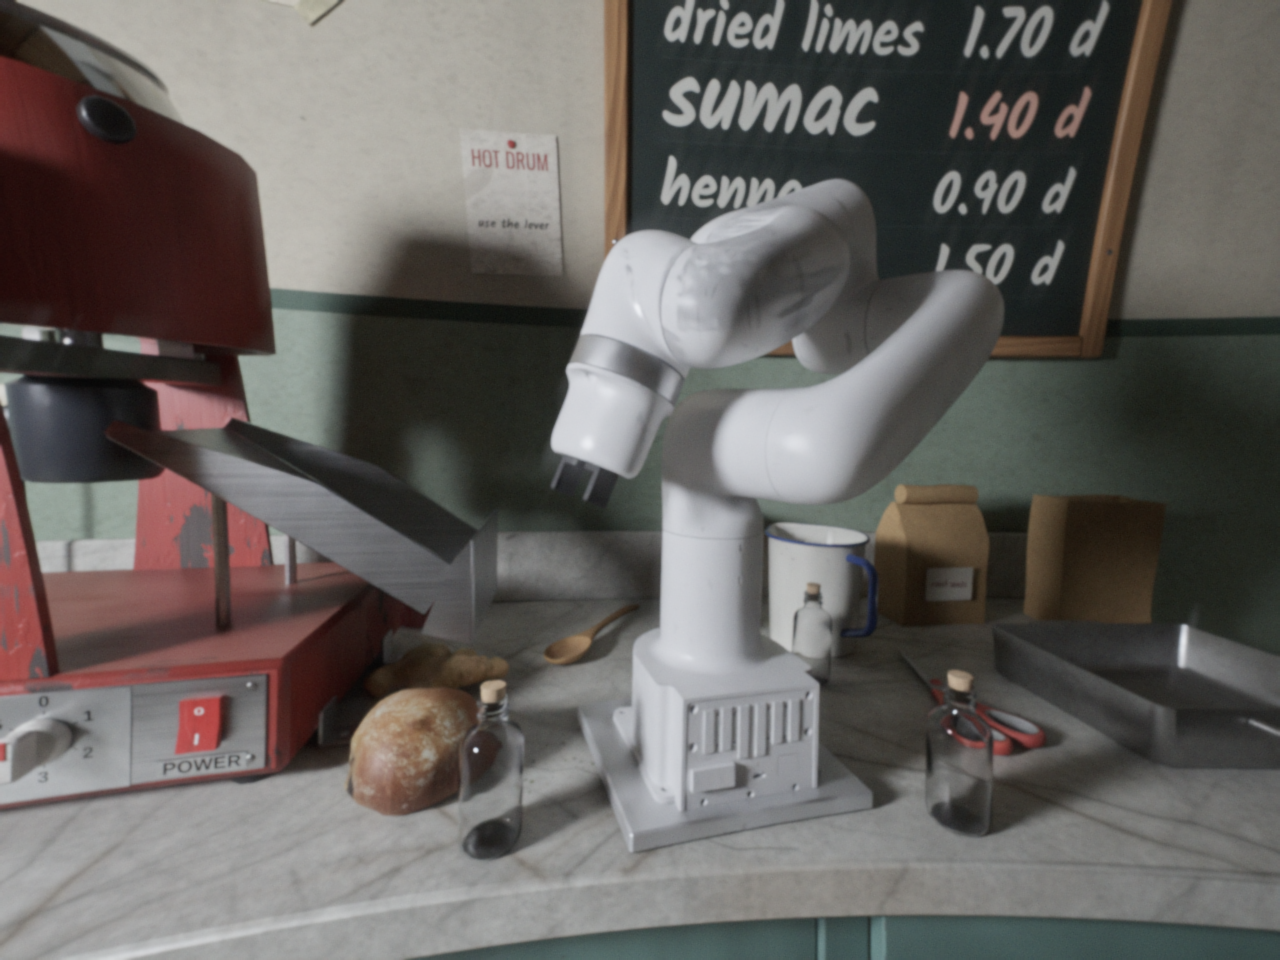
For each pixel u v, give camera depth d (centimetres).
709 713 44.4
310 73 84.0
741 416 44.3
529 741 55.7
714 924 46.0
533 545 92.6
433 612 56.3
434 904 39.6
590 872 41.2
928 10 90.9
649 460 94.8
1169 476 105.0
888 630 85.5
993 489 102.0
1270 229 101.7
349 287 87.1
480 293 89.1
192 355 70.7
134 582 69.2
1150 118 97.7
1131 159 95.7
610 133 86.6
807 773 47.5
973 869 43.8
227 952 38.5
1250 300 102.8
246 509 53.8
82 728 47.4
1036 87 93.8
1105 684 60.3
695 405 48.1
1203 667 75.5
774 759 46.5
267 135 84.2
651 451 94.6
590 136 88.5
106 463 56.8
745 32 88.2
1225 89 98.4
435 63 85.4
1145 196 99.0
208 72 82.9
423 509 70.5
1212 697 71.1
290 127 84.4
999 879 44.1
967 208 94.7
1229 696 71.7
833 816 47.1
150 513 73.3
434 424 90.4
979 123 93.5
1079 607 88.6
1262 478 106.6
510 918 40.3
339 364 88.1
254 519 74.6
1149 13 93.5
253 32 83.0
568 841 43.8
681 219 89.9
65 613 60.2
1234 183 100.3
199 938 38.4
